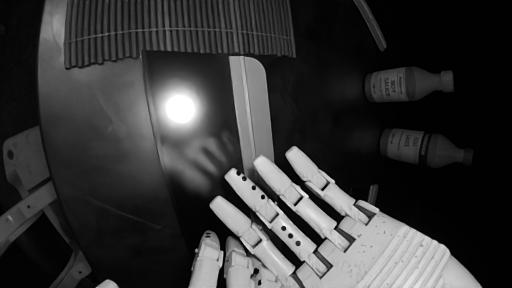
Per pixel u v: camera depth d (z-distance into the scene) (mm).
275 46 182
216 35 151
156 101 135
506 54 1554
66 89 100
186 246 166
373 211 91
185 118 149
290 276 93
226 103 164
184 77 143
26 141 263
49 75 89
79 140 111
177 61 137
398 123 387
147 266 152
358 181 317
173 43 134
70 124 106
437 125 2801
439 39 2922
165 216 156
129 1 110
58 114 99
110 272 132
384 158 366
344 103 259
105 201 127
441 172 3874
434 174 3921
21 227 146
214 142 165
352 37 250
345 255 82
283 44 186
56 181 103
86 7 91
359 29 258
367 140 311
